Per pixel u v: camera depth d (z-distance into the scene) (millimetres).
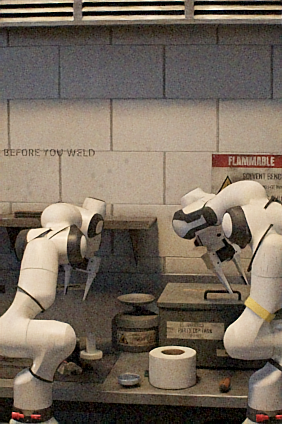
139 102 3897
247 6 3552
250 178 3872
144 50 3867
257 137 3853
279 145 3845
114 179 3953
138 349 3792
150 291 3956
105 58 3892
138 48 3869
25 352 2851
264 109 3834
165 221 3947
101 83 3908
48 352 2834
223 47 3823
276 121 3834
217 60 3833
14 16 3684
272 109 3830
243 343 2814
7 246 4051
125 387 3380
